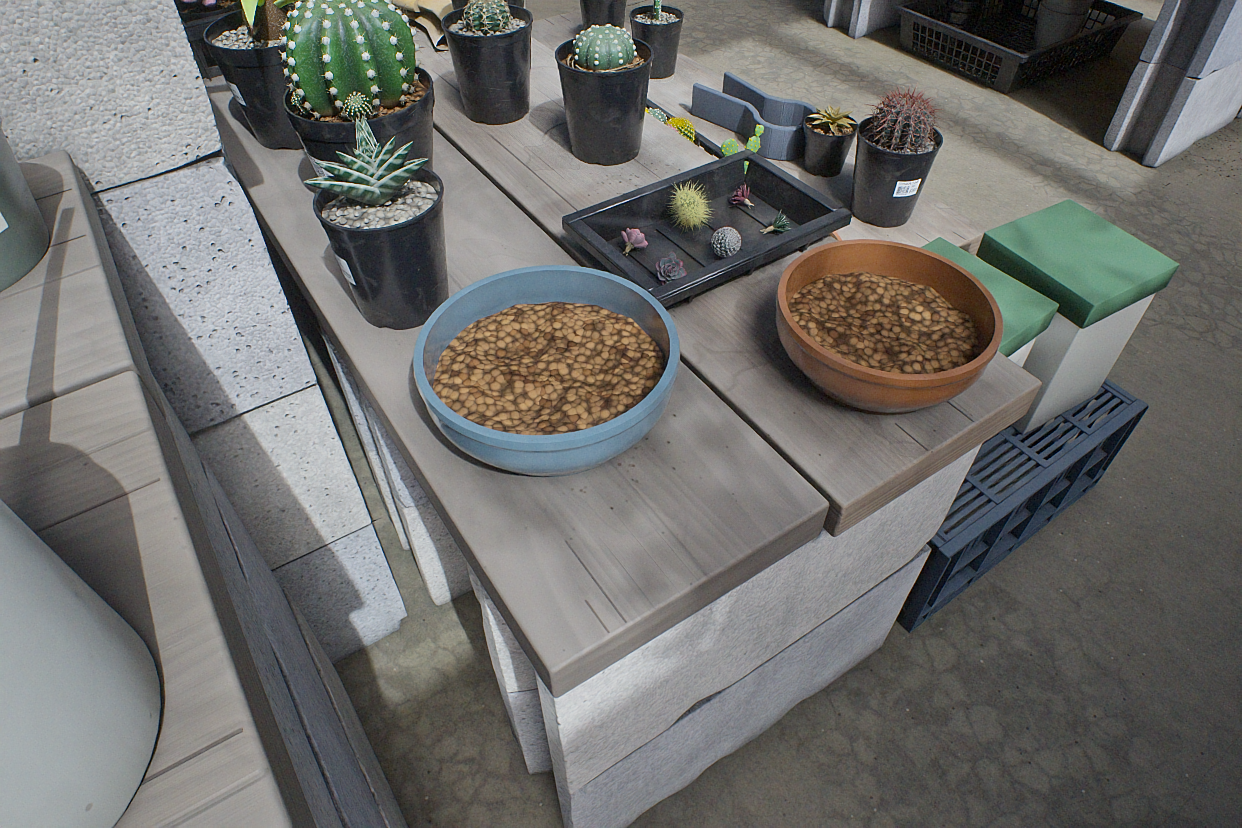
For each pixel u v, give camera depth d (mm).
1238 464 1033
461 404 487
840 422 524
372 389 547
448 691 825
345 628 817
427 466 498
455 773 767
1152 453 1048
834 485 487
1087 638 862
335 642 822
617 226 662
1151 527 964
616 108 707
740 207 695
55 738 155
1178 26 1434
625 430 449
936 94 1796
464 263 646
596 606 430
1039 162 1584
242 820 179
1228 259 1358
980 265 771
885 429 519
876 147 941
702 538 461
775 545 468
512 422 479
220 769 187
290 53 586
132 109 419
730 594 504
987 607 890
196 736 192
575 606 430
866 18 1994
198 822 178
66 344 293
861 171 983
